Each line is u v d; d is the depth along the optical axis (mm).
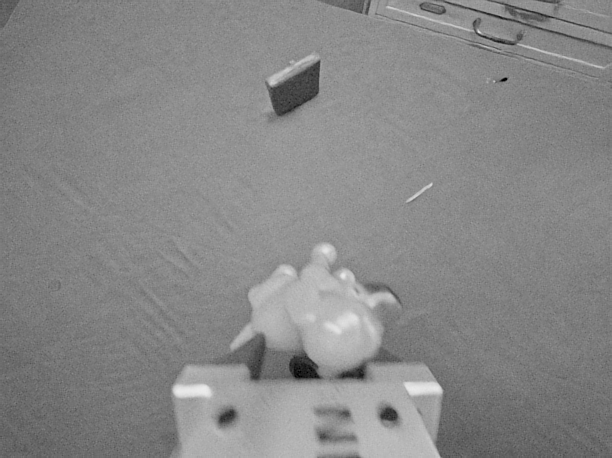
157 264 444
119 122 485
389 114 478
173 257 446
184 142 477
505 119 473
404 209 451
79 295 439
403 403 64
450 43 498
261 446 54
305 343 87
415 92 484
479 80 485
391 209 452
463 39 651
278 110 459
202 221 454
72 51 509
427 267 436
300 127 477
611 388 404
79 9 523
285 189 460
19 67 506
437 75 488
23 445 406
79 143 480
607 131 466
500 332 419
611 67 593
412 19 644
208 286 437
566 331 417
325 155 468
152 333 427
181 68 500
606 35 536
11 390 418
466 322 422
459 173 459
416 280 433
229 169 468
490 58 492
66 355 425
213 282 438
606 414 398
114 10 522
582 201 448
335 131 475
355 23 508
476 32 594
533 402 403
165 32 512
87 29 516
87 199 464
